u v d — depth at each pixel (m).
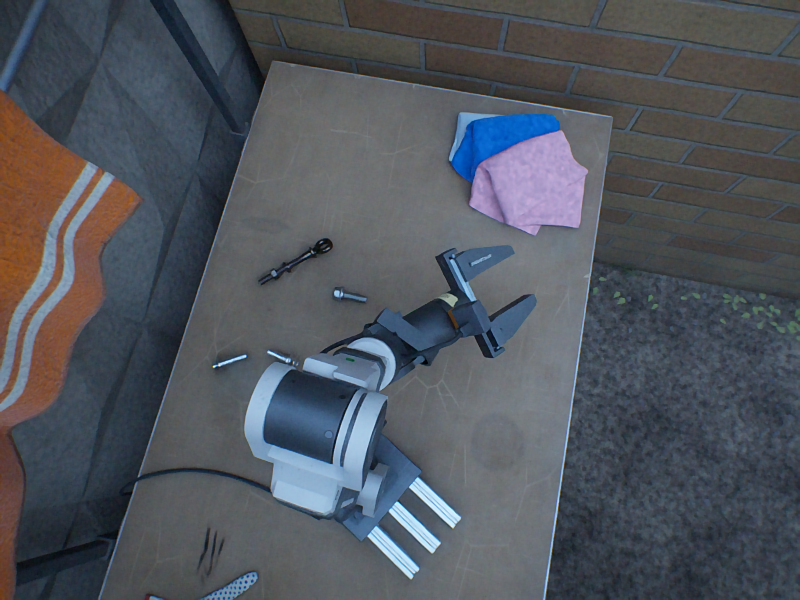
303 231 0.915
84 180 0.363
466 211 0.914
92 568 0.916
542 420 0.825
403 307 0.876
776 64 0.805
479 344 0.722
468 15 0.841
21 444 0.697
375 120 0.963
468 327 0.616
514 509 0.795
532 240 0.898
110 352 0.844
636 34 0.807
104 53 0.727
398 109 0.967
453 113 0.962
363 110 0.969
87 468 0.847
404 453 0.820
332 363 0.436
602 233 1.473
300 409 0.389
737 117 0.930
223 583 0.783
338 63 1.019
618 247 1.537
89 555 0.751
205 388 0.854
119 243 0.803
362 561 0.784
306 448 0.393
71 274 0.365
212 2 0.940
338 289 0.864
